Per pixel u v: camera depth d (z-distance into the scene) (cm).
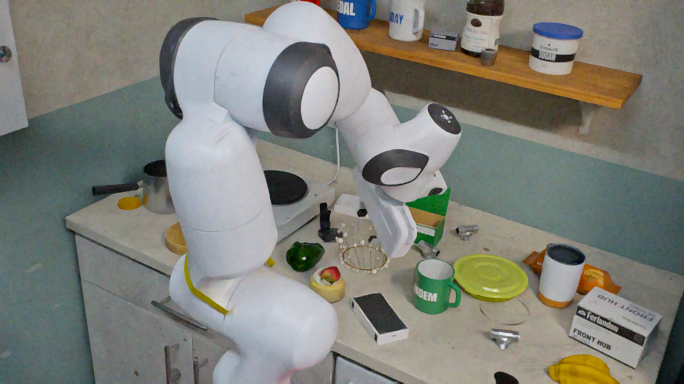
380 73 179.8
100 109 175.4
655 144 150.5
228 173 74.2
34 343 179.8
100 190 165.4
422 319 145.9
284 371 90.4
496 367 134.2
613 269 164.7
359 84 89.6
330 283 147.4
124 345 184.9
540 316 149.4
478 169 175.4
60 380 192.0
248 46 73.4
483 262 159.8
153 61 186.2
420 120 110.8
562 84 137.0
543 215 170.7
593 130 156.4
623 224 161.0
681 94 144.0
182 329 168.3
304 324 86.0
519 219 174.6
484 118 169.3
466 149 175.0
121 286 175.0
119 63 176.3
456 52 152.2
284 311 87.0
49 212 171.2
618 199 159.4
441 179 126.6
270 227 83.0
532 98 161.0
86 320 193.7
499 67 144.4
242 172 75.4
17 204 162.4
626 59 147.1
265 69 71.7
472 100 169.1
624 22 144.5
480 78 165.9
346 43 85.5
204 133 73.6
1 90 134.1
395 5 154.8
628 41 145.5
